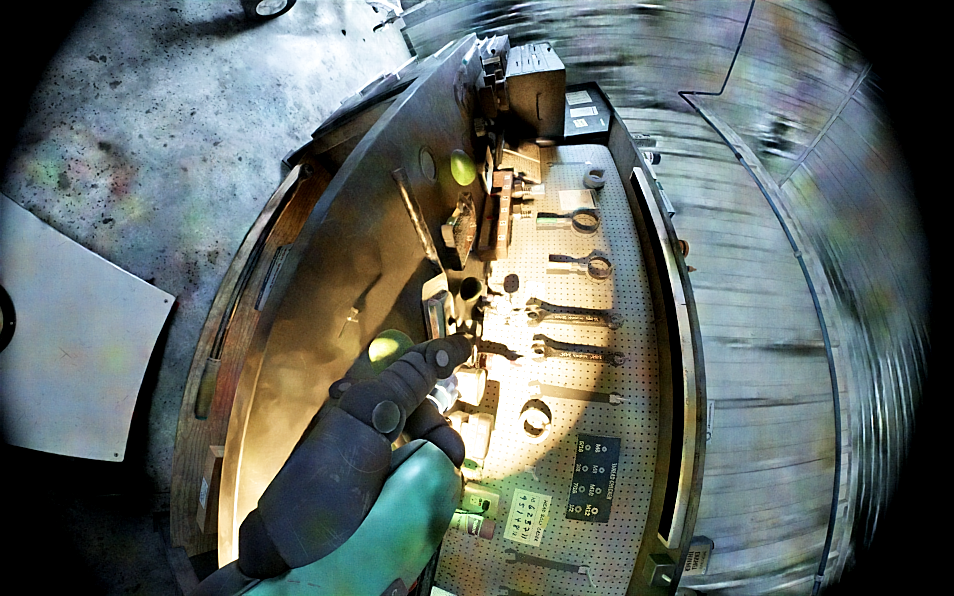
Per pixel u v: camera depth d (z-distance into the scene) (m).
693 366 0.410
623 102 1.255
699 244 0.712
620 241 0.802
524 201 1.050
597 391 0.635
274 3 0.342
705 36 0.596
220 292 0.492
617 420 0.577
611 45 1.046
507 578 0.457
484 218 0.851
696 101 1.022
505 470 0.628
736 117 1.000
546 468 0.592
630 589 0.304
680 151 0.915
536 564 0.457
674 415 0.417
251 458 0.131
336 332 0.237
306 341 0.199
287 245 0.639
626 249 0.780
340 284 0.240
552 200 0.997
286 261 0.201
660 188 0.622
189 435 0.360
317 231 0.204
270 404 0.158
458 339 0.129
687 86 1.048
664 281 0.543
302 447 0.056
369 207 0.274
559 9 0.908
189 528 0.258
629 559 0.369
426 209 0.424
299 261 0.189
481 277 0.895
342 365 0.246
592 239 0.848
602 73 1.304
